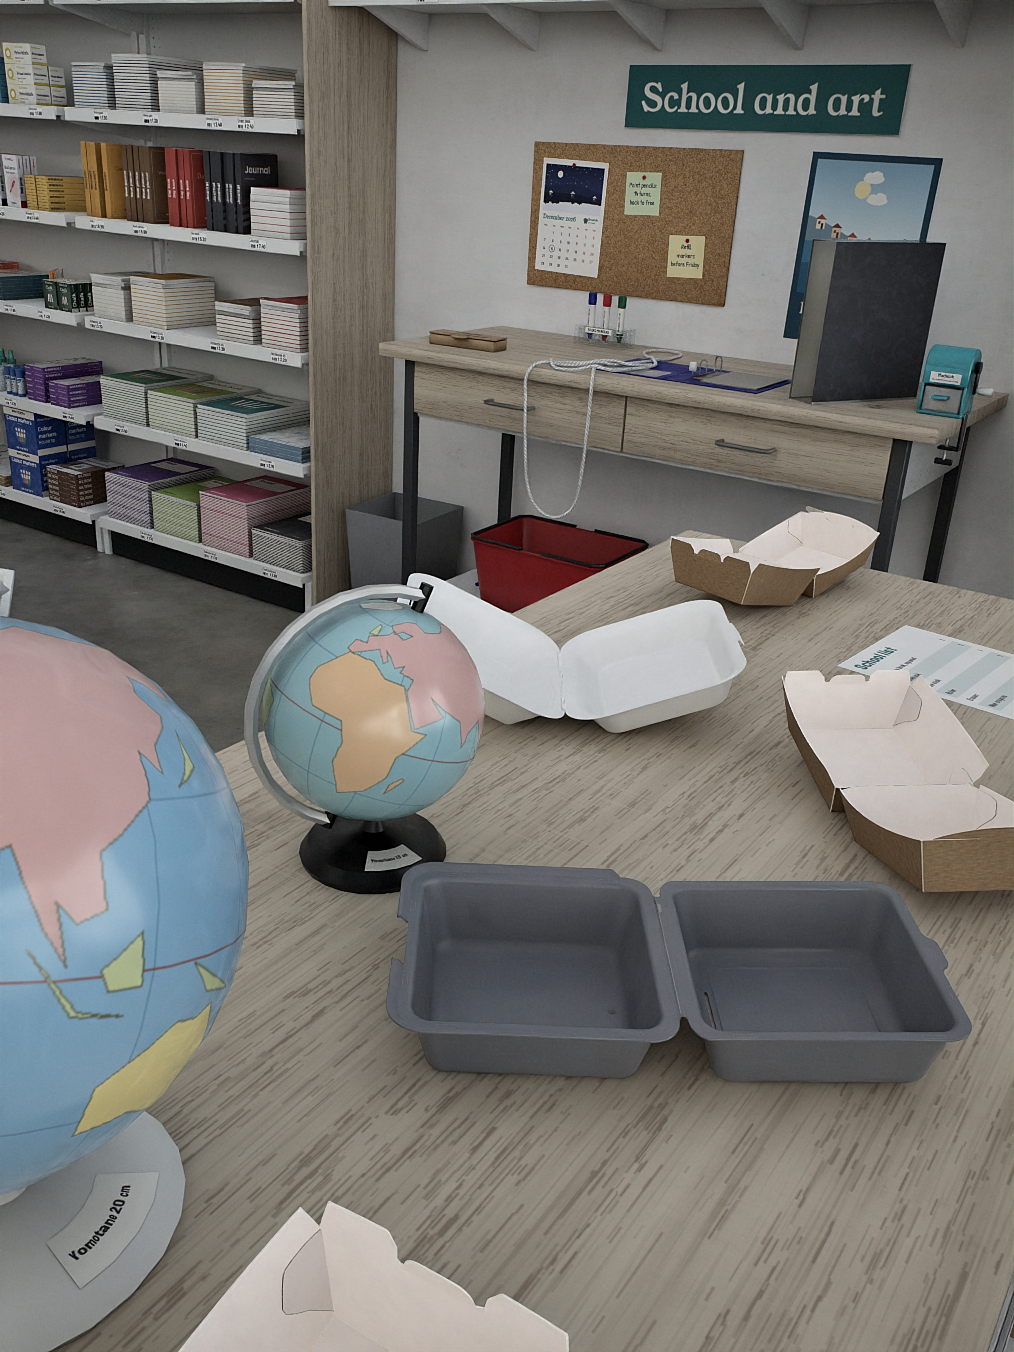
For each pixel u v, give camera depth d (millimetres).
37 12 4024
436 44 3326
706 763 882
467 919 659
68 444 4367
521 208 3328
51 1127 368
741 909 659
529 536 3434
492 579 3231
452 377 2990
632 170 3108
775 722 954
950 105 2667
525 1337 388
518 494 3622
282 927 673
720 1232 497
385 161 3471
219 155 3412
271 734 675
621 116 3091
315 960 647
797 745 876
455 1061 564
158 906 374
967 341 2789
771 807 826
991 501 2865
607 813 808
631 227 3156
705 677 952
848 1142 546
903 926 627
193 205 3545
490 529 3300
